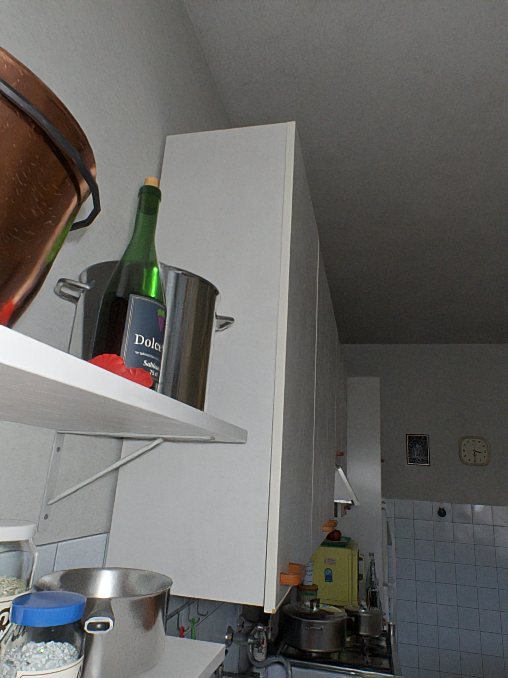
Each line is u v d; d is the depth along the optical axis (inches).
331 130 67.08
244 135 42.49
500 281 112.15
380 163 73.36
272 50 55.06
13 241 12.06
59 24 29.60
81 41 31.89
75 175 14.00
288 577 32.28
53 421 23.31
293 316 39.26
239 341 36.52
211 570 31.90
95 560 32.57
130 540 33.73
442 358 162.56
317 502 57.05
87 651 20.99
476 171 73.82
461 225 89.27
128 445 35.95
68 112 12.85
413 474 153.50
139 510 34.24
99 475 27.67
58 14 29.51
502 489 146.61
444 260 103.49
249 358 35.92
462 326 145.04
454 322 141.97
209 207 40.95
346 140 68.87
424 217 87.38
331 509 79.16
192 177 42.35
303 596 104.81
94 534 32.87
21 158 11.83
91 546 32.11
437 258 102.78
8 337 10.05
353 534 129.19
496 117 62.88
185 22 50.50
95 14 33.58
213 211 40.73
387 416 160.77
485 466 149.58
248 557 31.64
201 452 34.53
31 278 13.29
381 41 53.08
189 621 44.99
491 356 159.22
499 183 76.36
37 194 12.51
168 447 35.20
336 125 66.08
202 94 55.64
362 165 74.09
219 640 59.54
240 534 32.19
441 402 158.30
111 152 35.56
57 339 29.18
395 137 67.66
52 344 28.72
